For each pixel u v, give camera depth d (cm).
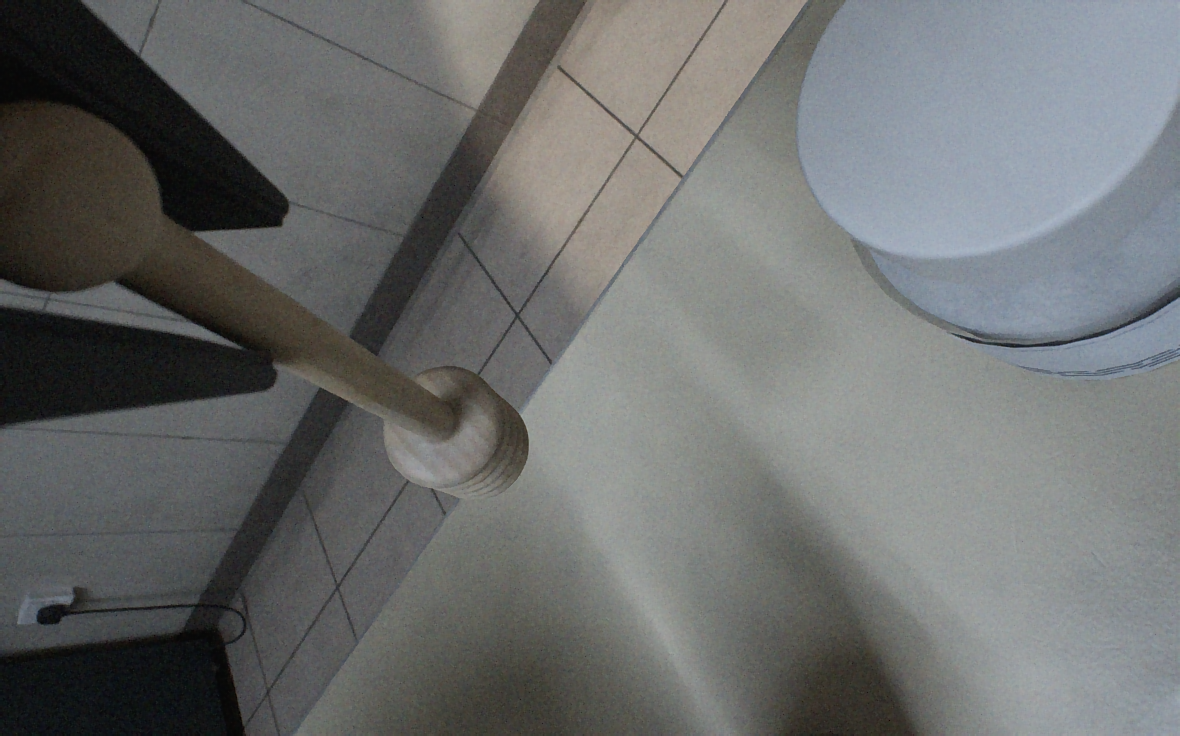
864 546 19.2
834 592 19.6
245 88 122.0
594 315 26.9
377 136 139.1
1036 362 14.1
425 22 130.0
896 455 19.0
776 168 22.7
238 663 199.1
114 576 177.0
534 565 27.0
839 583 19.5
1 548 155.6
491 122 149.5
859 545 19.3
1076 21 9.3
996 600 17.0
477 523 29.4
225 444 168.2
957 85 10.2
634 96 132.2
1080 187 9.0
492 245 153.0
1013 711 16.5
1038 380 17.1
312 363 7.9
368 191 145.5
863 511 19.4
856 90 11.2
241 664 197.9
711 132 119.5
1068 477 16.5
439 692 29.4
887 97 10.9
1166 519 15.2
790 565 20.5
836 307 20.7
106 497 160.9
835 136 11.3
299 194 138.6
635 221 127.6
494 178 156.0
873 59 11.1
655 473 24.0
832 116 11.4
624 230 129.0
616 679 23.8
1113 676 15.4
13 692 167.4
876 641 18.7
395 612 32.1
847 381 20.2
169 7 109.5
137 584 182.6
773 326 21.9
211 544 186.7
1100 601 15.7
